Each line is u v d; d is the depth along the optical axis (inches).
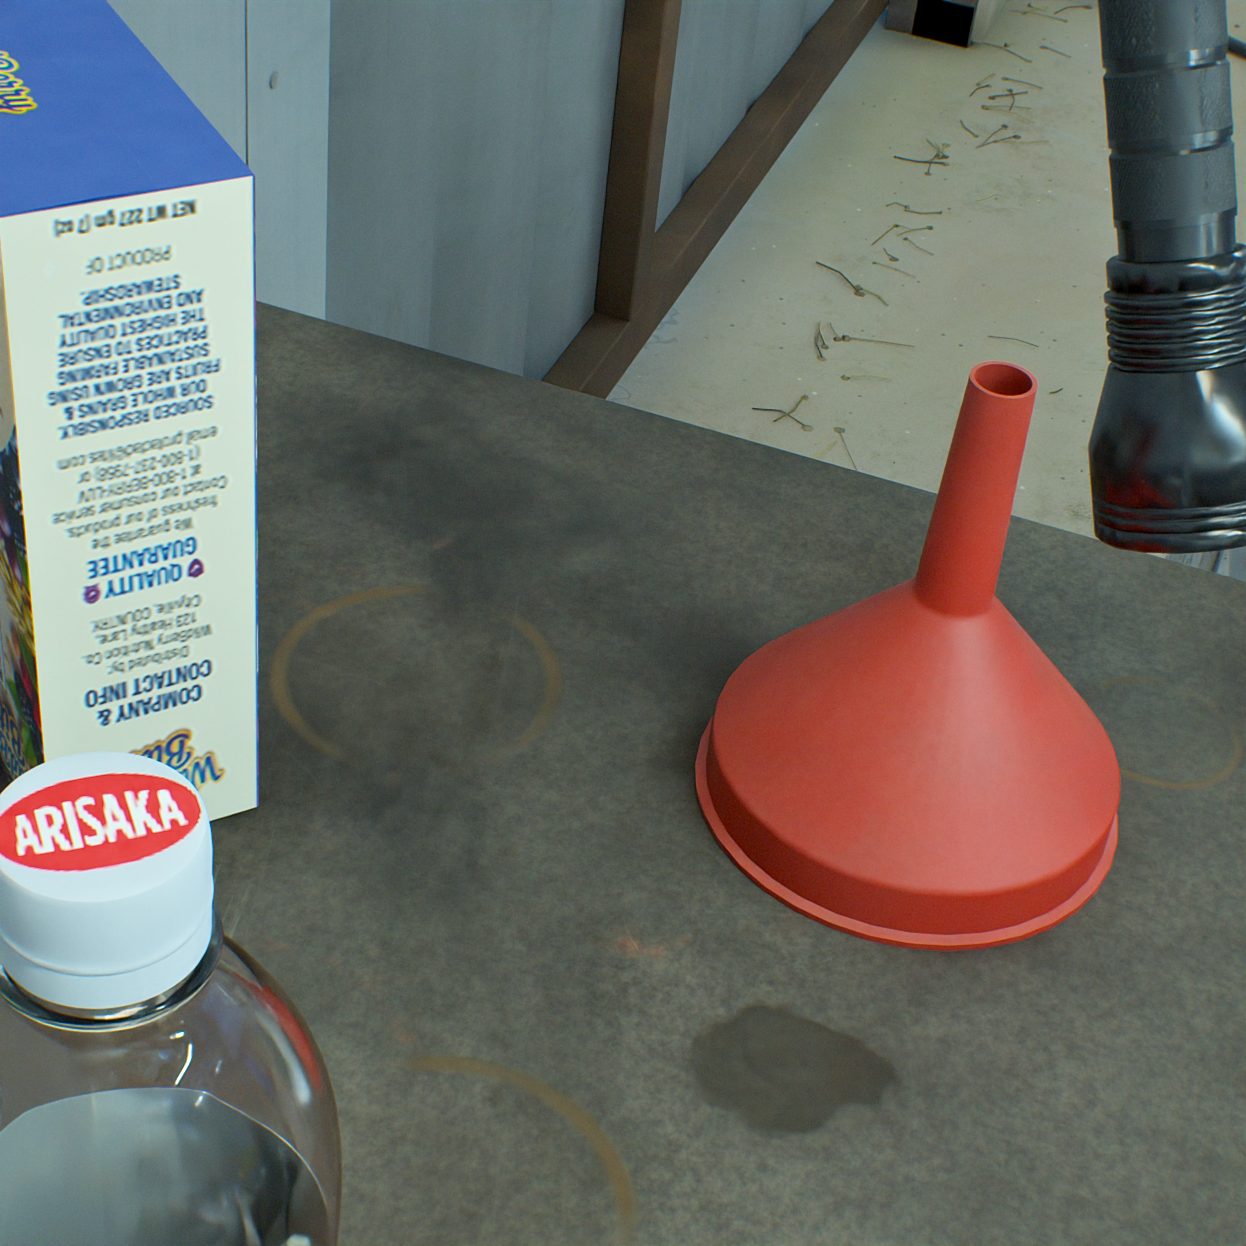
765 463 31.66
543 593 28.89
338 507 29.90
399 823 25.40
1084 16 124.49
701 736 27.05
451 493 30.39
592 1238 21.34
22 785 12.92
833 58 110.40
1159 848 26.30
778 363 93.46
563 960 24.04
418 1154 21.90
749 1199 21.86
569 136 78.88
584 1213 21.55
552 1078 22.78
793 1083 23.00
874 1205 21.95
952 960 24.59
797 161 107.71
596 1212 21.57
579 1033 23.28
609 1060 23.04
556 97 77.54
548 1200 21.63
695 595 29.17
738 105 101.35
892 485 31.54
